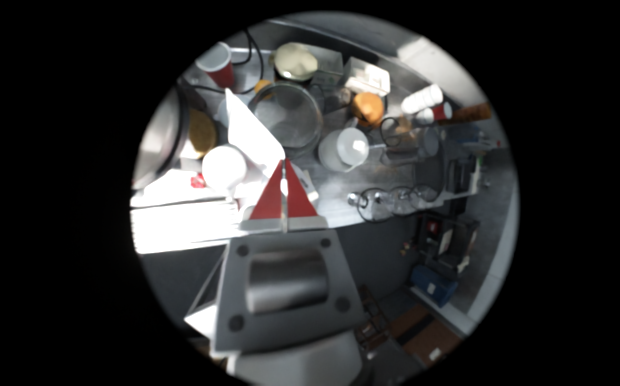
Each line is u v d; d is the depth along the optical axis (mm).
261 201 101
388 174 523
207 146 273
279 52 187
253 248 64
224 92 255
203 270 1088
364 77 350
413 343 1357
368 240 1763
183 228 301
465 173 845
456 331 1327
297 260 54
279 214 95
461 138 660
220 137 300
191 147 276
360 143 279
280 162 156
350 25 236
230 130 216
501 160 1112
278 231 83
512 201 1049
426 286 1997
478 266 1429
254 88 297
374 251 1855
